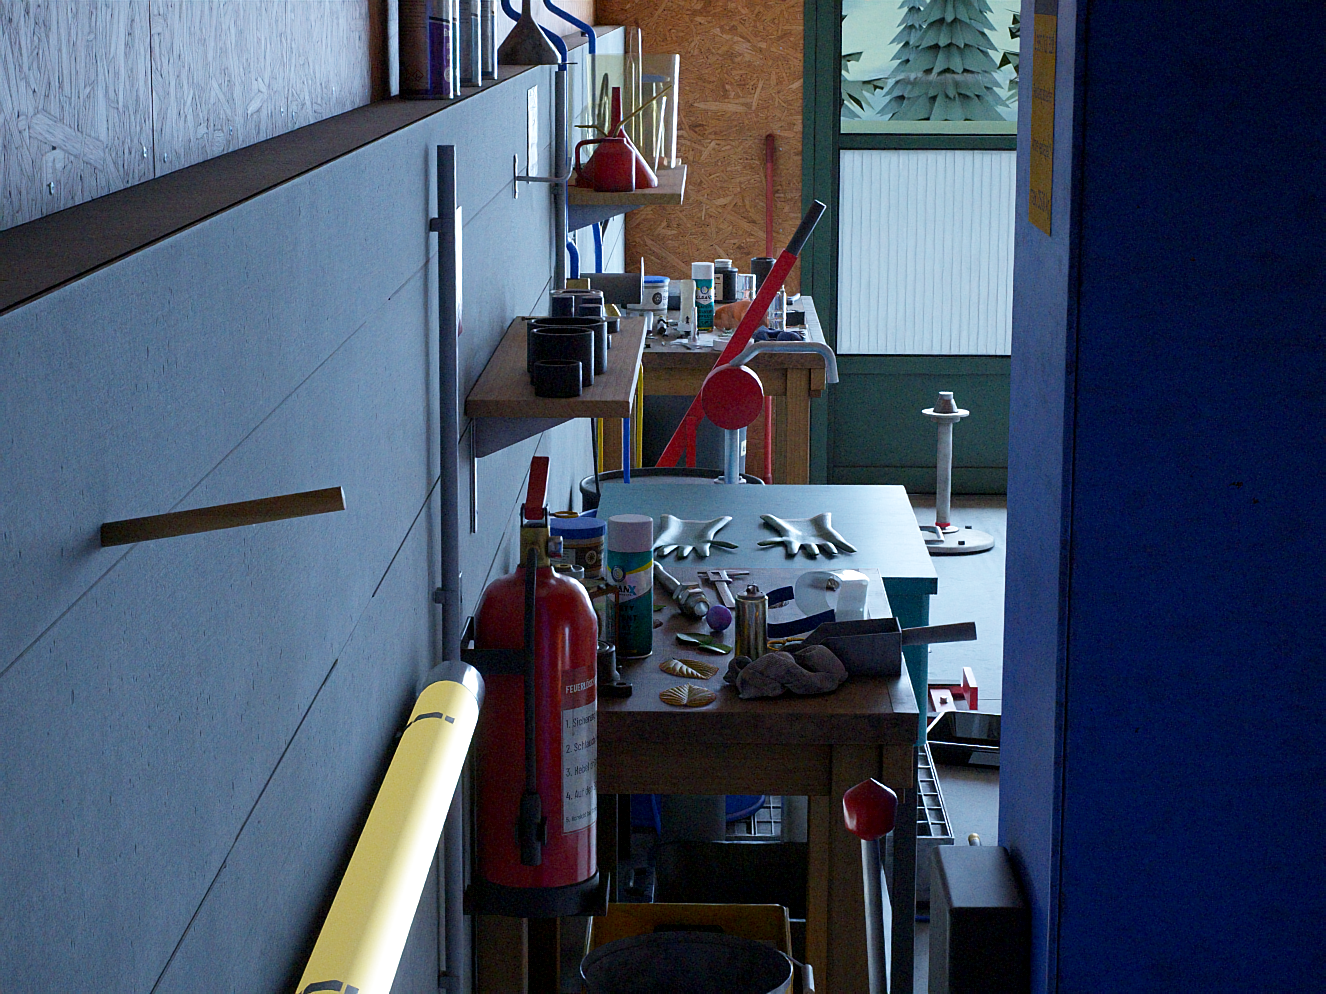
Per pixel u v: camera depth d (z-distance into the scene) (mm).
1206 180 1612
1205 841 1685
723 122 9321
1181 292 1625
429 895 2969
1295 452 1640
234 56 2290
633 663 3652
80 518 1310
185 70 2078
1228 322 1627
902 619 4316
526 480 4475
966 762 6378
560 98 5055
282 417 1933
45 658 1246
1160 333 1629
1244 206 1614
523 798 3200
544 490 3273
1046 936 1705
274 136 2503
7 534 1174
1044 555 1729
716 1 9248
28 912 1218
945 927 1794
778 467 8385
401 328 2669
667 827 4919
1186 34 1597
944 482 8846
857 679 3572
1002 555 8754
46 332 1240
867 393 9697
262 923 1864
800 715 3410
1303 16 1594
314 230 2072
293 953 2004
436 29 3309
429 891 2968
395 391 2622
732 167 9348
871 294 9633
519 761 3220
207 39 2167
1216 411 1637
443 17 3313
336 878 2233
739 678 3482
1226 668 1665
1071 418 1640
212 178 1981
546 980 4280
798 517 4771
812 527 4664
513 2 5454
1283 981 1700
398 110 3043
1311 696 1667
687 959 3884
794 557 4438
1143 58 1600
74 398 1296
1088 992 1705
